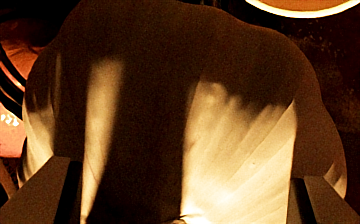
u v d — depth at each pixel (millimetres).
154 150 148
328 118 163
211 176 148
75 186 141
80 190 148
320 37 504
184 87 148
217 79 149
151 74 151
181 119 147
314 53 508
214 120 148
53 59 162
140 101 150
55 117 156
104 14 158
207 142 147
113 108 151
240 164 147
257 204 149
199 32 154
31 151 164
